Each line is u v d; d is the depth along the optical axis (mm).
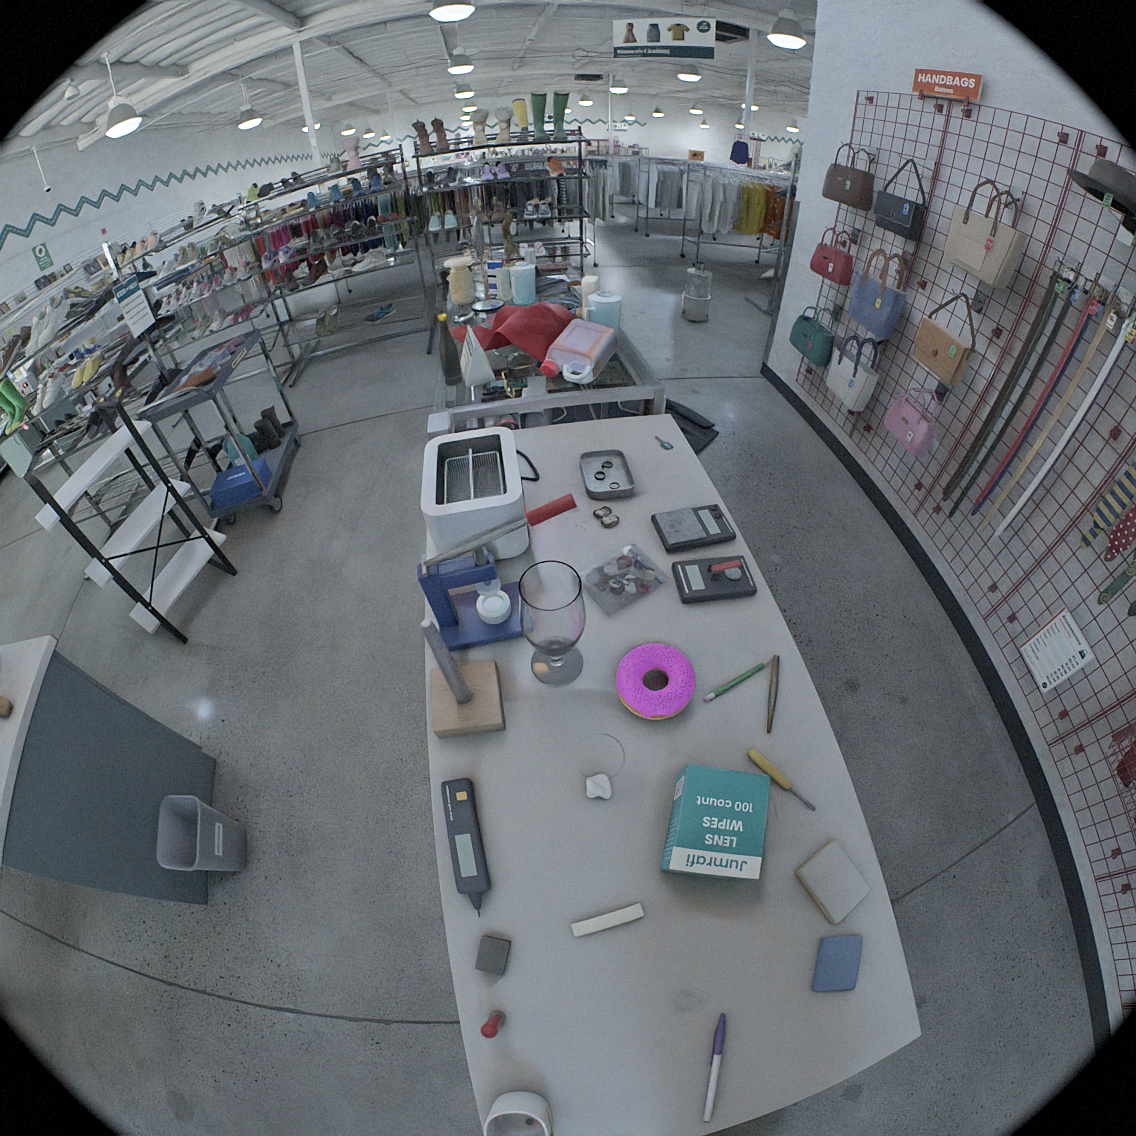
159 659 1627
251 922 1015
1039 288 810
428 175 2276
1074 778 908
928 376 1508
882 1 587
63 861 547
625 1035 331
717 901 423
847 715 1436
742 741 542
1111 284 517
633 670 574
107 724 867
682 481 842
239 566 1960
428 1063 797
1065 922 734
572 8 4778
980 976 745
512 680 608
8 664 643
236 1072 652
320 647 1678
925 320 1262
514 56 8175
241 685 1565
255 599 1831
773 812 482
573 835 483
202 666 1613
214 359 1633
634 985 369
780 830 467
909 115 921
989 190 803
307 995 891
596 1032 335
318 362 3378
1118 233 409
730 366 2990
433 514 628
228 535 2103
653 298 3912
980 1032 607
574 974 380
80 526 2316
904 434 1570
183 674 1585
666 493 822
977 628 1476
